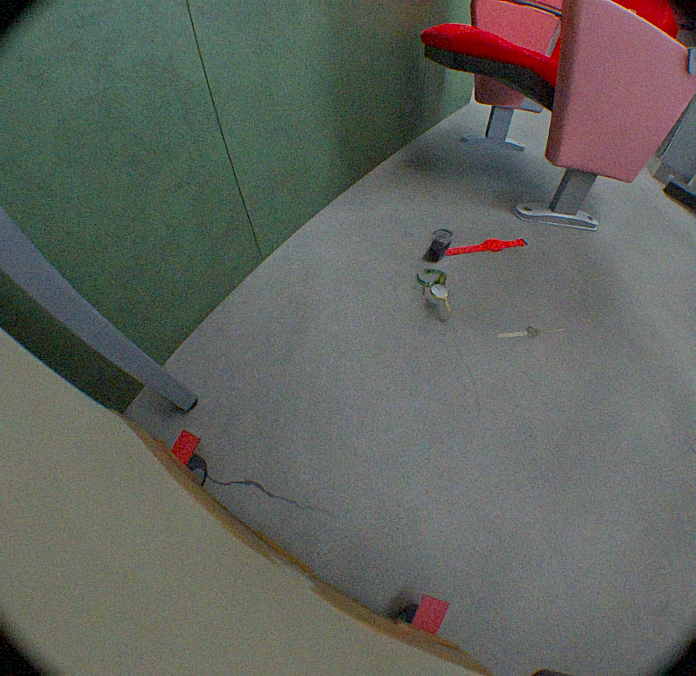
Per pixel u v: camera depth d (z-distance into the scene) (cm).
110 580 5.0
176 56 23.5
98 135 21.7
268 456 38.9
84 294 29.2
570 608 23.9
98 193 25.4
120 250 31.6
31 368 11.3
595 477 34.0
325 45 41.4
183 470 25.5
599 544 28.2
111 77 19.0
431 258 60.3
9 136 13.2
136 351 28.9
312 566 30.6
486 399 42.7
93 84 17.8
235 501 35.2
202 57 26.3
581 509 31.7
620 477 33.2
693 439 33.8
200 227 42.3
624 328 49.1
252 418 42.1
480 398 42.8
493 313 51.9
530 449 37.7
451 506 34.3
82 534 6.0
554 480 34.7
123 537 7.8
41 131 15.9
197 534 13.2
